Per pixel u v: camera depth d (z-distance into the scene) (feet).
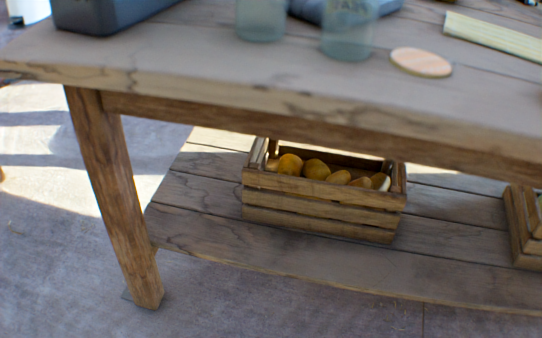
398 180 3.373
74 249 4.146
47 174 4.986
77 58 1.868
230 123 2.163
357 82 1.734
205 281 3.962
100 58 1.861
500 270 3.209
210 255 3.306
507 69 1.955
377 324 3.647
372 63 1.874
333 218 3.349
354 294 3.894
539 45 2.216
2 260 3.946
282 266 3.249
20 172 4.994
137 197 2.972
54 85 6.645
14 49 1.985
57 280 3.839
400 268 3.246
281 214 3.450
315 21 2.132
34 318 3.488
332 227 3.418
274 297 3.857
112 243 3.096
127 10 2.025
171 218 3.577
